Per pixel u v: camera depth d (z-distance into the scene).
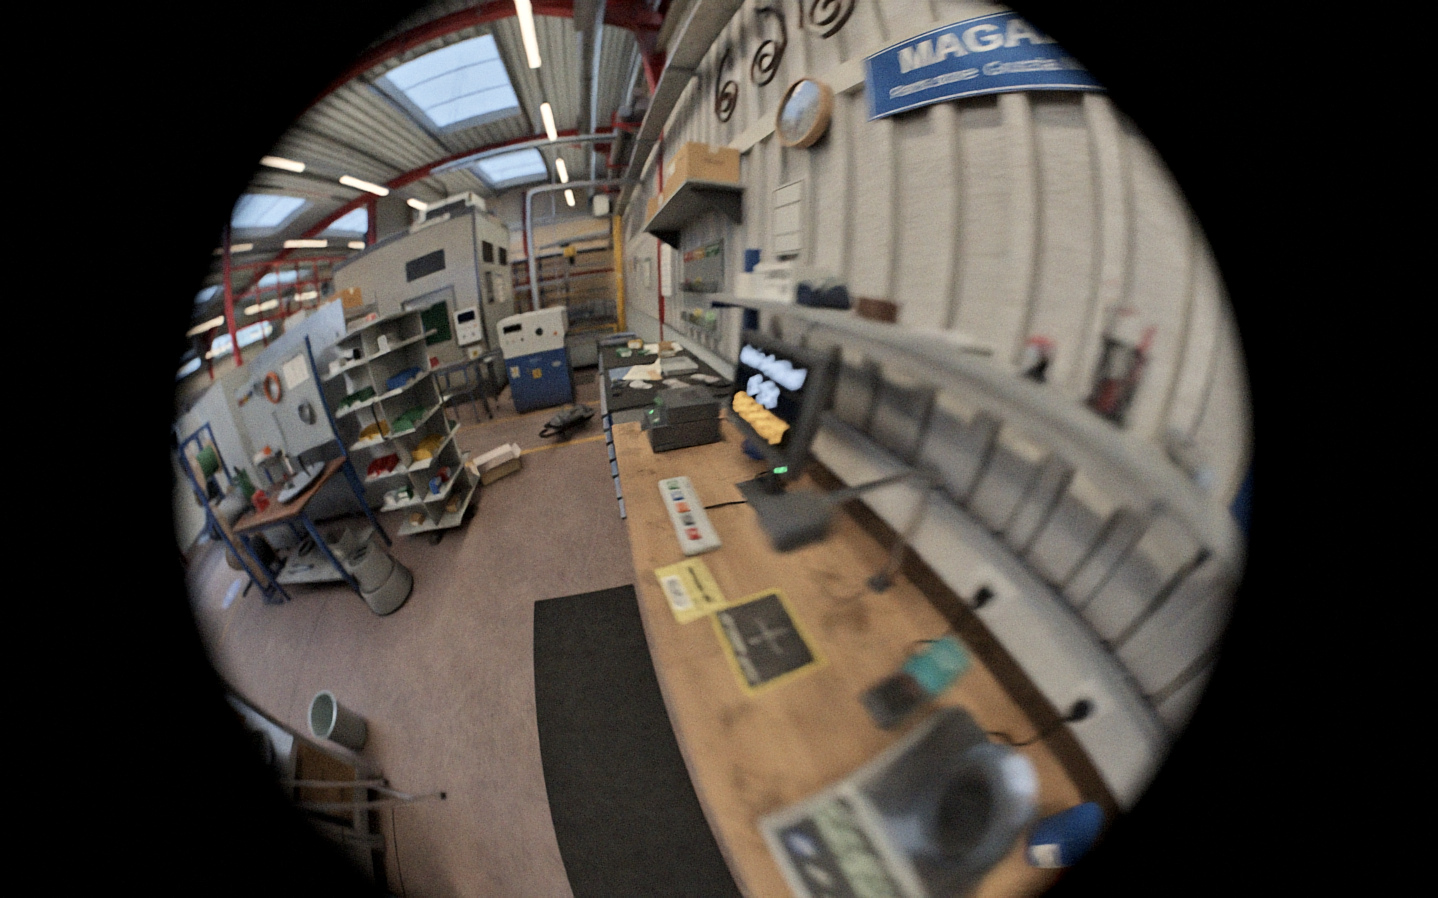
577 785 0.720
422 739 0.647
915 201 0.486
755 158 0.957
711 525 0.809
